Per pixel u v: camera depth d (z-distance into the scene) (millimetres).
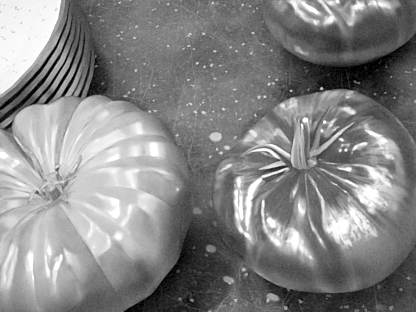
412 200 295
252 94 410
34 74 363
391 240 289
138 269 300
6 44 390
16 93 358
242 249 298
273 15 375
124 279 299
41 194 314
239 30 440
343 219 286
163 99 419
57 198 322
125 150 311
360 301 330
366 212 287
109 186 305
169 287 350
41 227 296
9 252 289
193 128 403
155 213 302
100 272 296
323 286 297
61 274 285
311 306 333
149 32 452
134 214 299
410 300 326
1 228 299
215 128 401
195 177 384
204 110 409
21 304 289
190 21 452
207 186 380
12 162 321
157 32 451
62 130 329
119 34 456
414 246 341
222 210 305
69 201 311
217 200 310
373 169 291
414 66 402
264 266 295
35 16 396
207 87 419
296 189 297
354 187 290
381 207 286
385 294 330
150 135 321
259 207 297
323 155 299
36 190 311
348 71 408
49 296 287
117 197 300
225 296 342
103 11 470
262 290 341
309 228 291
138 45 447
